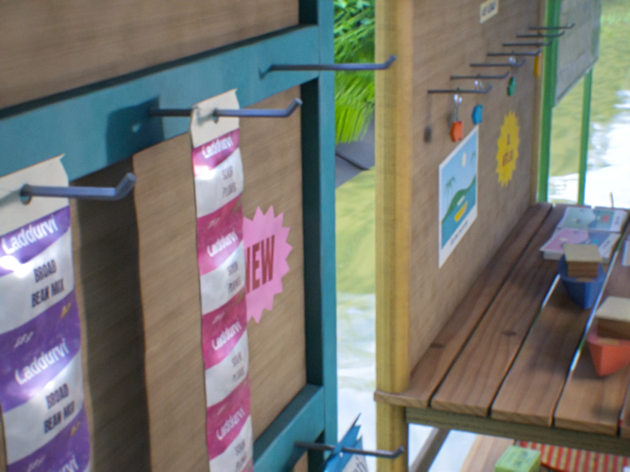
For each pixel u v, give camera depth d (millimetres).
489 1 1746
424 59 1418
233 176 774
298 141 1101
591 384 1446
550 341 1587
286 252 1094
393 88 1319
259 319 1043
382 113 1333
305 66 958
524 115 2132
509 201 2063
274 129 1040
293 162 1093
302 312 1153
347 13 12372
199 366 930
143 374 840
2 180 541
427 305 1543
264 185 1029
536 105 2225
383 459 1458
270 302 1065
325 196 1128
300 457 1123
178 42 848
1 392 555
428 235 1515
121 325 802
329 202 1141
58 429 590
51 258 574
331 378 1195
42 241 571
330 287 1167
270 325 1072
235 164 778
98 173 755
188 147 878
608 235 2026
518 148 2103
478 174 1787
